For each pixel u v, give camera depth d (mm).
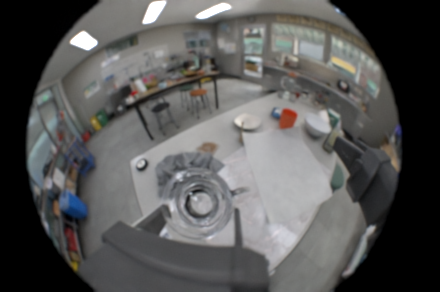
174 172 439
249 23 2071
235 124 635
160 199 371
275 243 231
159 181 394
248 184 387
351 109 1080
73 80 1171
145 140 1836
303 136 528
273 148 488
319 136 516
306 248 549
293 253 564
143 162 471
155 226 85
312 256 450
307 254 495
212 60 3944
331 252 353
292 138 523
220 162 464
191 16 1927
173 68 3081
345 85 987
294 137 523
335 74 1244
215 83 1915
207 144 544
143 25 1552
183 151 527
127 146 1785
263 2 829
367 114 678
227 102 2505
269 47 2309
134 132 2076
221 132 597
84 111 2136
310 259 435
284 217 283
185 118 2171
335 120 526
